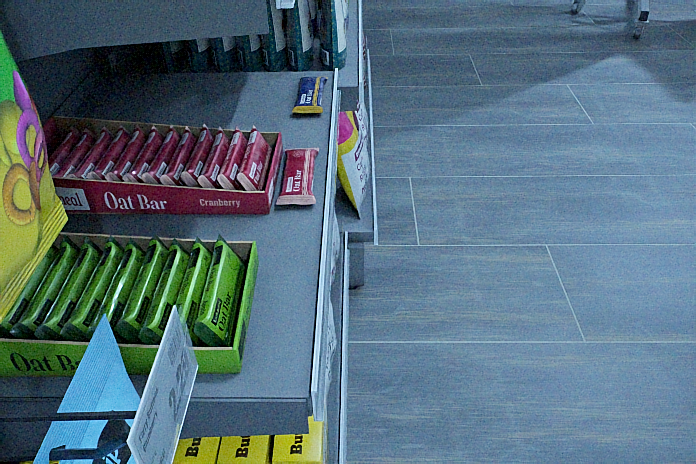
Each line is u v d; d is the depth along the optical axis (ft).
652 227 4.708
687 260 4.384
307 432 1.614
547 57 7.540
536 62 7.419
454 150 5.735
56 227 0.898
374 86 6.955
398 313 4.018
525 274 4.301
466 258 4.457
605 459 3.135
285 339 1.693
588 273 4.294
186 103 2.942
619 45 7.813
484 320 3.949
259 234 2.085
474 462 3.138
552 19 8.684
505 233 4.688
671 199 5.007
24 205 0.685
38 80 2.580
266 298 1.828
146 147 2.321
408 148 5.785
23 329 1.578
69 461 0.934
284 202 2.191
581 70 7.191
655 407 3.383
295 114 2.820
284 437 2.104
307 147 2.567
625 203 4.975
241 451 2.066
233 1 0.899
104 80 3.195
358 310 4.049
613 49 7.706
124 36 0.936
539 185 5.219
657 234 4.636
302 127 2.714
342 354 3.088
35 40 0.942
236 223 2.139
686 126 6.015
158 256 1.804
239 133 2.392
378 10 9.192
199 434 1.629
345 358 3.230
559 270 4.327
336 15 3.272
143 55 3.739
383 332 3.884
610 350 3.722
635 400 3.424
